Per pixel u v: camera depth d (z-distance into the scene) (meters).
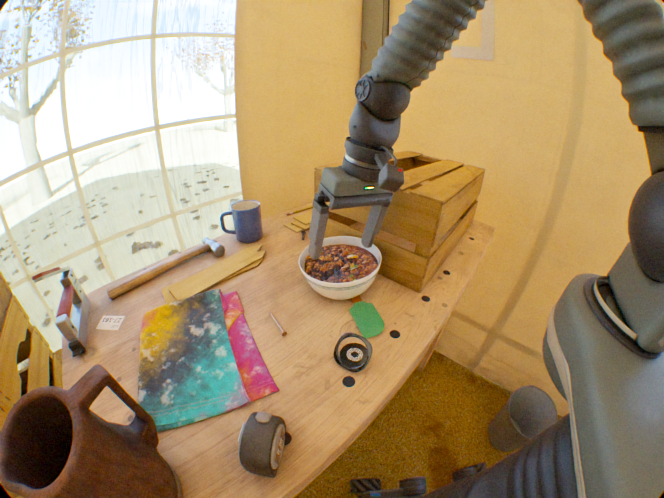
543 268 0.772
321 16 0.698
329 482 0.714
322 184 0.356
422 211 0.417
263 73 0.671
